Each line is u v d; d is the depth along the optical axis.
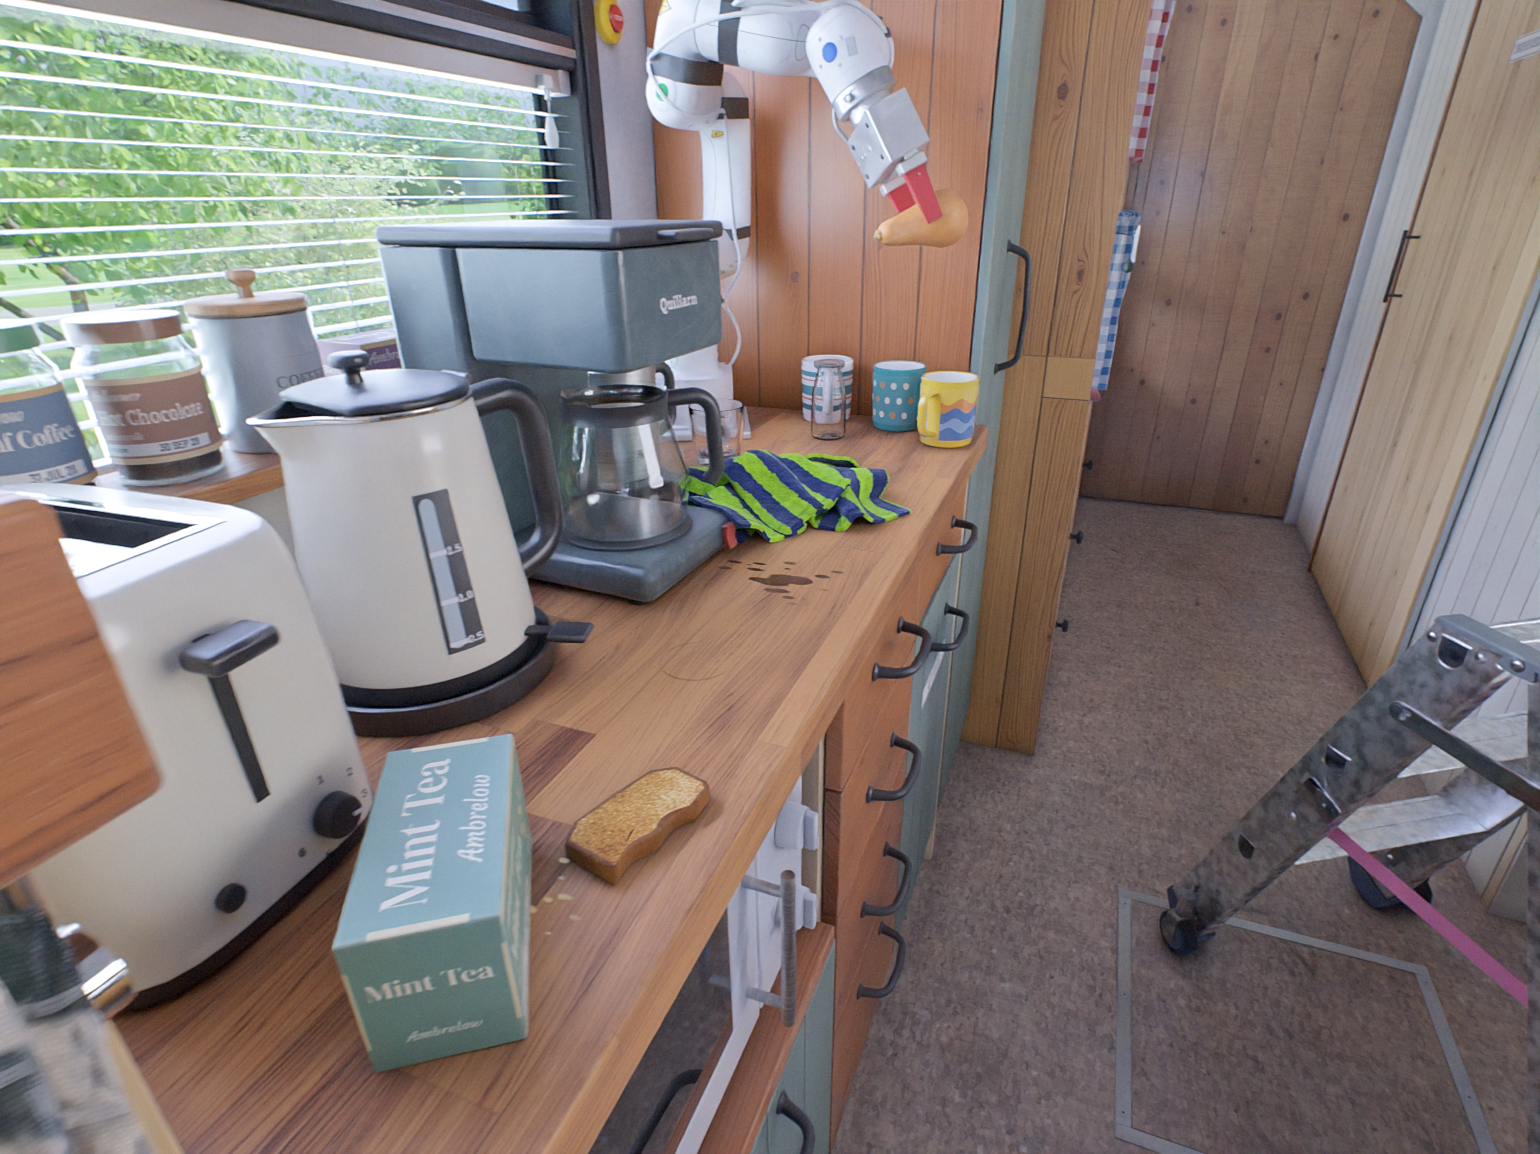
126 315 0.599
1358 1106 1.202
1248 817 1.291
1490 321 1.821
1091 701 2.169
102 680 0.132
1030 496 1.710
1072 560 3.003
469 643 0.556
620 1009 0.364
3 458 0.523
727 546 0.809
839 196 1.242
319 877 0.427
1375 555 2.286
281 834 0.400
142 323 0.579
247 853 0.383
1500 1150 1.146
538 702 0.588
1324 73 2.748
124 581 0.331
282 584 0.391
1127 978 1.402
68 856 0.324
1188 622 2.560
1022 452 1.679
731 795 0.494
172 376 0.599
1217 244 3.053
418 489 0.513
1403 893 1.071
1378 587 2.226
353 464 0.496
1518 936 1.472
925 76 1.136
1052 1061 1.271
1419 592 1.985
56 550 0.123
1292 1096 1.217
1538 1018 0.888
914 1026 1.328
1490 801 1.302
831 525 0.884
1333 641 2.441
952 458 1.118
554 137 1.096
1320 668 2.305
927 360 1.293
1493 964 0.964
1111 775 1.893
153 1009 0.367
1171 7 2.017
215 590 0.359
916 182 0.969
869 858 0.994
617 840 0.442
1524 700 1.512
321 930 0.406
